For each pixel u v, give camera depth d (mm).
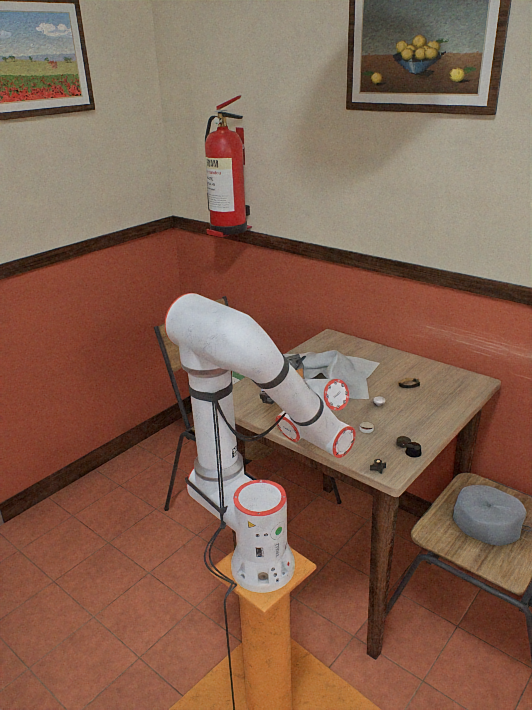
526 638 1949
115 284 2624
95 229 2468
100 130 2361
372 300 2218
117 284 2632
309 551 2316
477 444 2154
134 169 2535
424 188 1923
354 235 2163
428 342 2128
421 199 1944
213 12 2201
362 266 2174
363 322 2283
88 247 2450
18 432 2450
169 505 2577
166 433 3065
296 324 2516
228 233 2361
